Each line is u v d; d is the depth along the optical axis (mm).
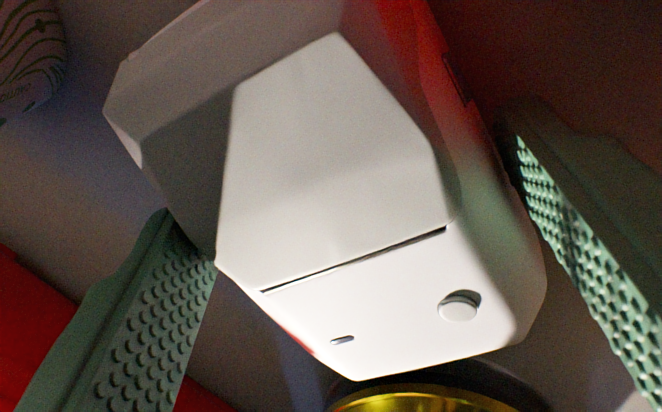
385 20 102
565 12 131
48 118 183
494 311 136
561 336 175
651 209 78
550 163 99
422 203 116
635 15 127
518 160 120
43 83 162
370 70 103
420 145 108
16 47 145
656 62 131
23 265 222
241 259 135
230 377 223
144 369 106
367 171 113
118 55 165
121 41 162
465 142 118
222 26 110
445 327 142
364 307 140
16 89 149
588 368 178
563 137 104
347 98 106
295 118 110
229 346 215
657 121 137
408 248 124
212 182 123
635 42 130
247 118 112
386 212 119
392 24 104
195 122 116
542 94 141
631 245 74
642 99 136
